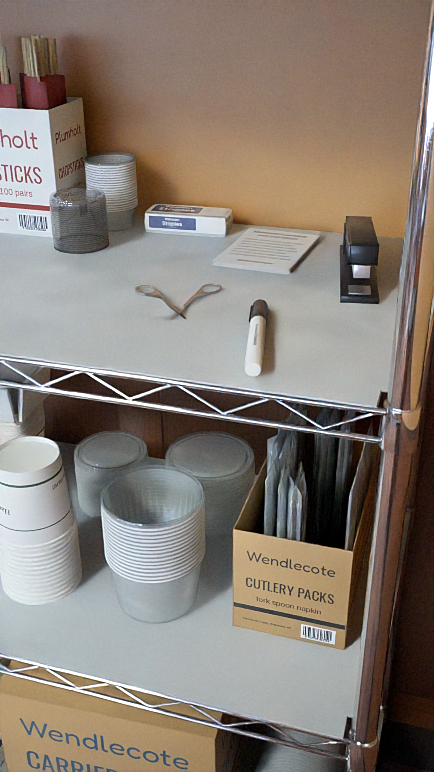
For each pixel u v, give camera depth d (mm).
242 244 968
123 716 1045
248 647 932
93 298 841
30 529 944
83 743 1084
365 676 773
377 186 999
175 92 1020
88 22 1013
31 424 1141
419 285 585
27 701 1072
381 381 680
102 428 1299
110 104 1052
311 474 1096
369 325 778
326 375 689
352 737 823
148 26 993
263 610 936
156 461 1265
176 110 1030
